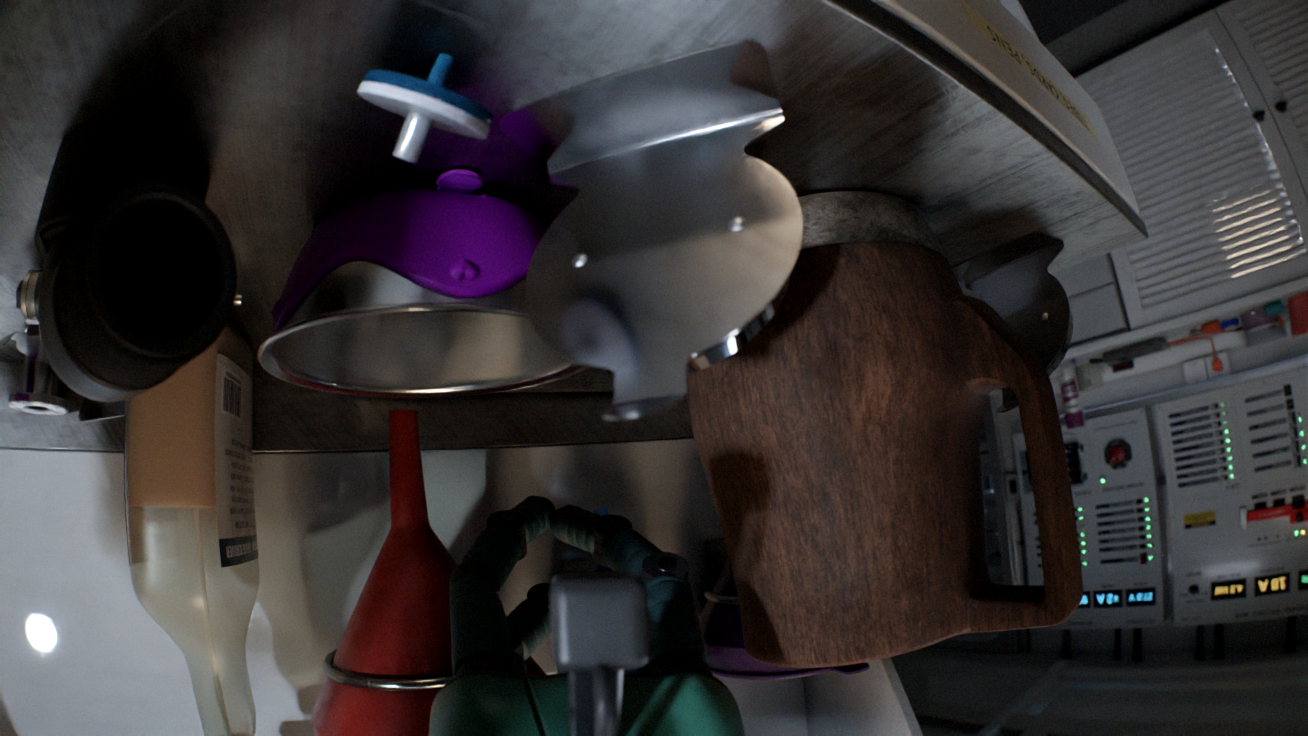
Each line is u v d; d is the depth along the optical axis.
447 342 0.260
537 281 0.152
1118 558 1.581
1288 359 1.181
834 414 0.190
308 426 0.342
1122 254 1.300
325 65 0.109
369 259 0.152
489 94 0.136
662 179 0.158
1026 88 0.188
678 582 0.201
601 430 0.463
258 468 0.317
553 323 0.142
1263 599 1.107
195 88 0.099
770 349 0.200
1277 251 0.916
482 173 0.173
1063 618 0.156
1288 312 1.008
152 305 0.121
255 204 0.157
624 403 0.122
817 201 0.211
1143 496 1.527
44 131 0.083
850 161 0.192
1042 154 0.188
